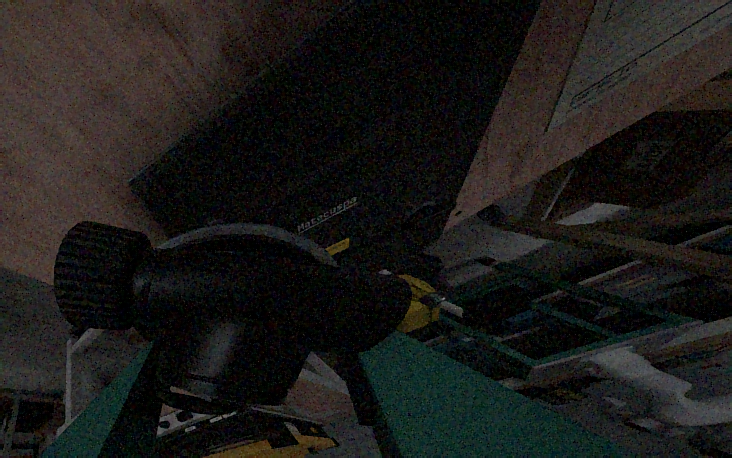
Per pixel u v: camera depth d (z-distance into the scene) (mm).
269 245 54
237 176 146
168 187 145
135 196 190
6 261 220
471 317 1355
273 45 135
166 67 136
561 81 170
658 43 160
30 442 3025
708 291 1415
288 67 112
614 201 761
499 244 1268
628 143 652
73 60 129
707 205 1260
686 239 1490
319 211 167
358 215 174
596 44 155
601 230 855
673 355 1210
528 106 180
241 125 125
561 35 150
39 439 1875
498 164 214
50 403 1908
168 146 160
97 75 135
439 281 1464
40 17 116
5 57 125
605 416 1401
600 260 1540
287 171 148
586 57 160
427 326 644
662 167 643
